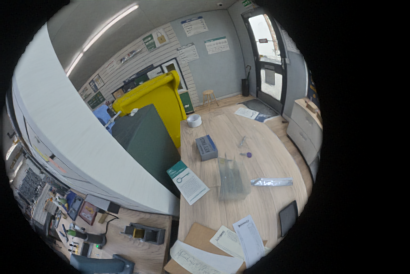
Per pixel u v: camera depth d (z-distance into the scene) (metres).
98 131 0.172
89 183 0.183
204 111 2.403
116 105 0.863
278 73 0.813
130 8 0.643
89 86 2.697
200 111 2.488
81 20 0.421
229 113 0.587
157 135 0.628
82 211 0.502
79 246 0.219
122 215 0.415
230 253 0.110
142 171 0.269
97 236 0.287
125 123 0.609
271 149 0.279
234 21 1.020
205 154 0.395
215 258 0.118
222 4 0.696
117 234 0.327
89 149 0.146
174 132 1.463
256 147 0.331
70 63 1.089
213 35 1.476
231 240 0.145
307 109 0.313
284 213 0.090
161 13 1.012
